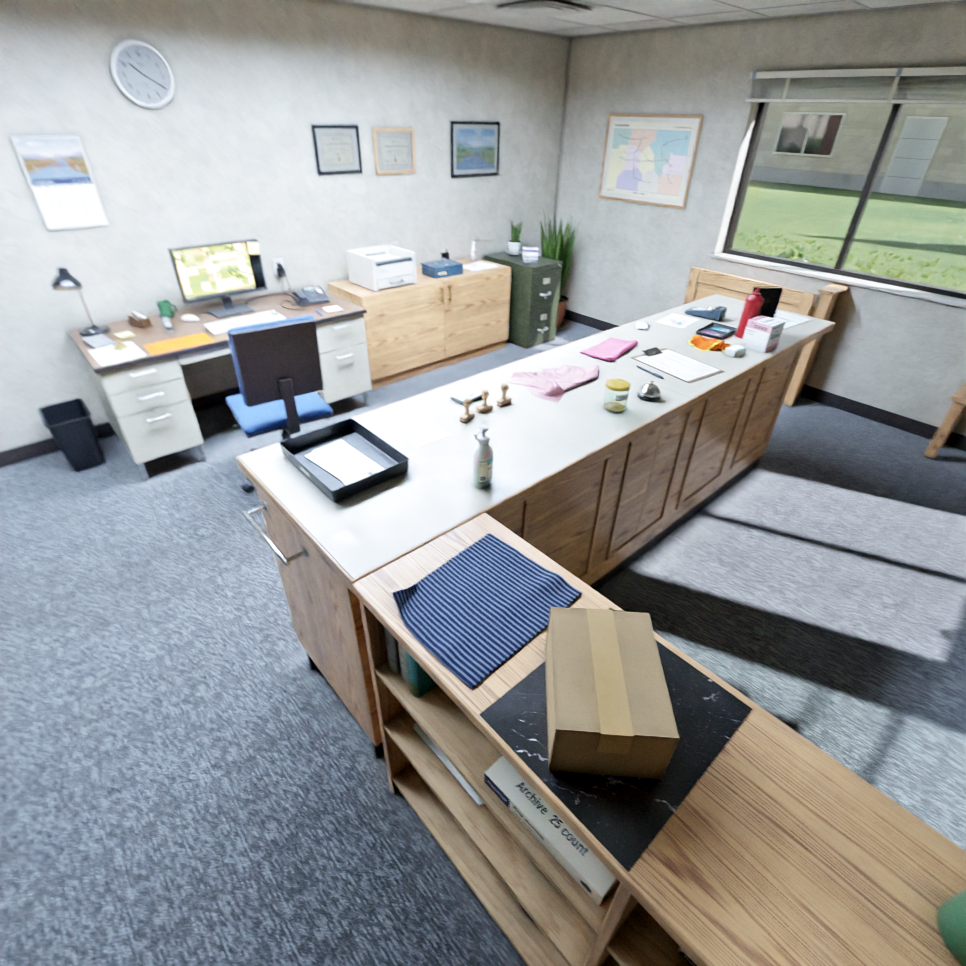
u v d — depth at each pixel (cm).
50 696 197.5
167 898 147.1
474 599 114.5
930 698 203.4
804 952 66.3
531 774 84.4
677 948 89.6
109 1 267.7
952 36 295.1
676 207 446.0
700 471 268.3
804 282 396.9
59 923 141.7
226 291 337.3
